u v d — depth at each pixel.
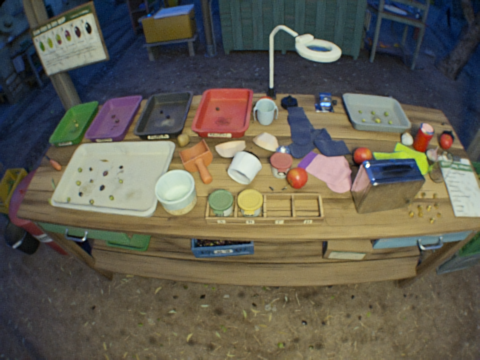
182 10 2.819
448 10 4.296
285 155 0.874
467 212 0.751
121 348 1.274
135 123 1.118
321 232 0.769
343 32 2.812
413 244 0.849
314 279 1.286
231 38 3.032
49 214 0.846
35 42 0.981
